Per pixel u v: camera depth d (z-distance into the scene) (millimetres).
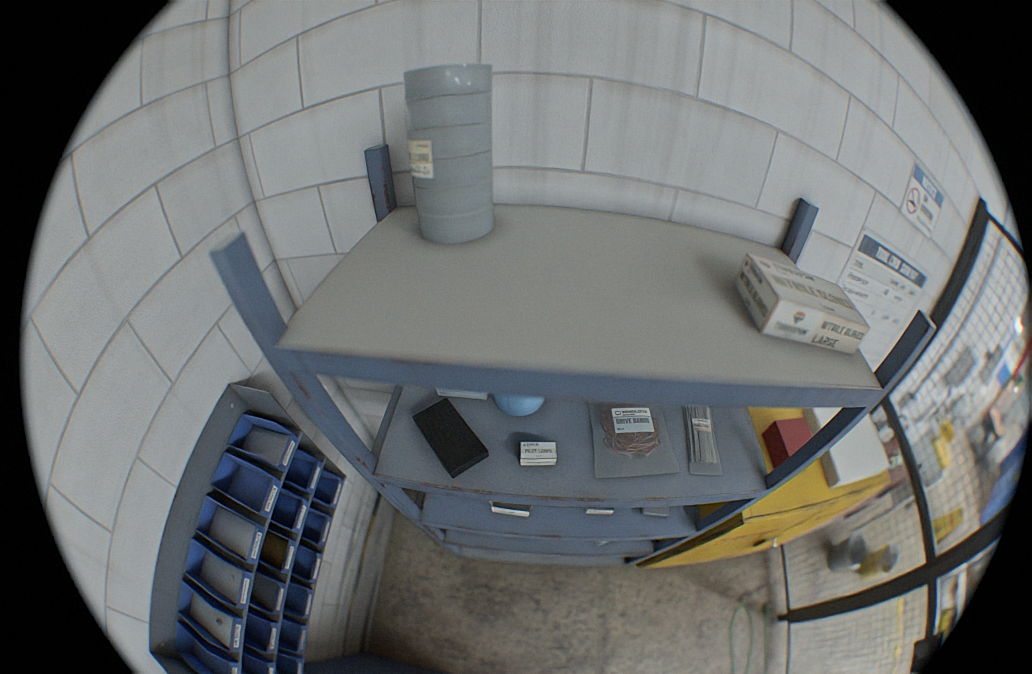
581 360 328
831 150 386
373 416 1341
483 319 368
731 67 340
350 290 408
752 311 394
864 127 295
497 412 752
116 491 188
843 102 281
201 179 388
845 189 438
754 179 507
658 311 390
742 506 681
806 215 493
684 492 611
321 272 782
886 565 932
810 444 479
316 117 462
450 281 420
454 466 623
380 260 463
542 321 368
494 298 395
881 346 759
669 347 345
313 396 423
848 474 731
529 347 339
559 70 417
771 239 600
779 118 386
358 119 482
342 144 521
